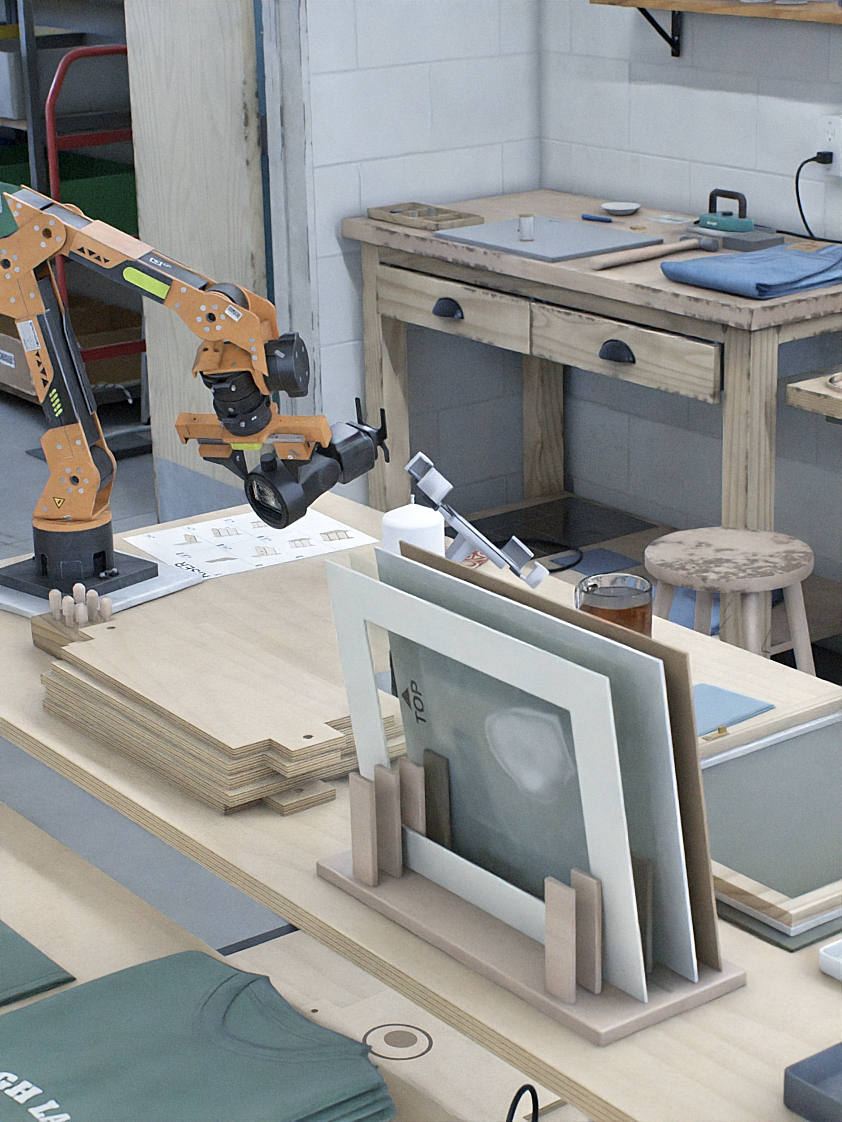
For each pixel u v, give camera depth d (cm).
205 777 216.8
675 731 174.3
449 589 188.4
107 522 273.5
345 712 221.8
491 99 537.4
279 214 522.1
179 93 548.1
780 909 188.6
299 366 261.9
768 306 419.5
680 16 502.0
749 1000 179.3
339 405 532.3
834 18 442.5
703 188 507.3
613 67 522.8
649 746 173.2
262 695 226.5
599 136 531.5
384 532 258.8
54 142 627.7
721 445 519.9
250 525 299.7
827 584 491.9
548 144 546.7
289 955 314.5
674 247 466.7
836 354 451.1
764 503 435.7
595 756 170.0
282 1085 173.7
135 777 223.2
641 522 536.4
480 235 486.7
